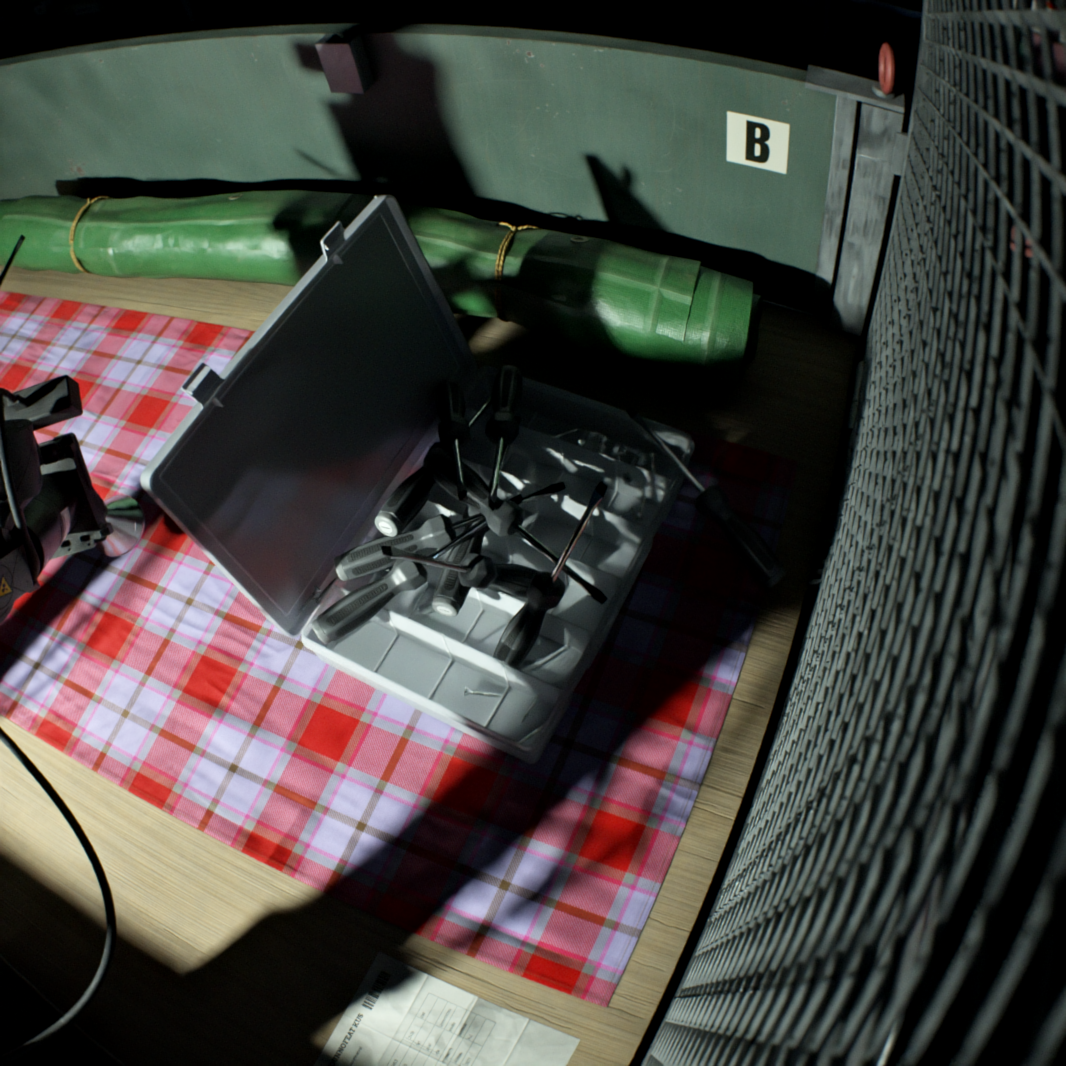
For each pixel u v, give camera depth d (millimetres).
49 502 669
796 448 808
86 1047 615
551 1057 583
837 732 360
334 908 682
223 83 965
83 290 1177
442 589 722
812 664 572
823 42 1816
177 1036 643
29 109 1138
